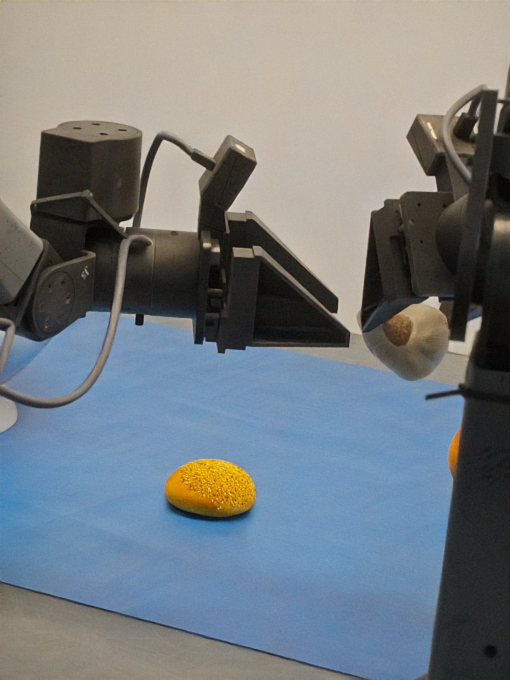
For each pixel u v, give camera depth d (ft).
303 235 6.910
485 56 6.499
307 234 6.903
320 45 6.709
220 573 4.807
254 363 6.468
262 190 6.926
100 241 4.321
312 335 4.334
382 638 4.539
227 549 4.954
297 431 5.861
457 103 4.167
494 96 3.011
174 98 6.967
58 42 7.086
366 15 6.620
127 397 6.016
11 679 4.184
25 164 7.264
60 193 4.230
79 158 4.184
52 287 4.091
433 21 6.537
